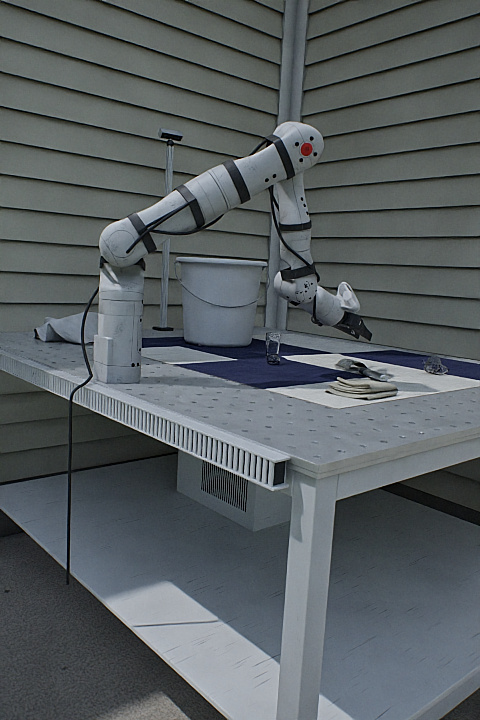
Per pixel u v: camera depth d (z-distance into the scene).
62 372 1.374
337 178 2.624
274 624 1.353
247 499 1.838
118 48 2.253
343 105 2.575
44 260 2.190
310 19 2.705
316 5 2.665
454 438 1.023
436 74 2.242
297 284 1.384
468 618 1.423
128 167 2.351
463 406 1.241
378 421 1.067
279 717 0.904
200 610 1.391
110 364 1.258
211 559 1.639
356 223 2.560
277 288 1.437
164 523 1.850
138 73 2.310
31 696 1.435
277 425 0.998
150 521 1.859
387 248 2.448
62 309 2.265
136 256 1.228
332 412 1.117
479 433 1.080
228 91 2.587
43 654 1.590
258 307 2.886
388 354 2.022
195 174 2.539
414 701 1.131
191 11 2.424
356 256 2.565
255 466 0.859
